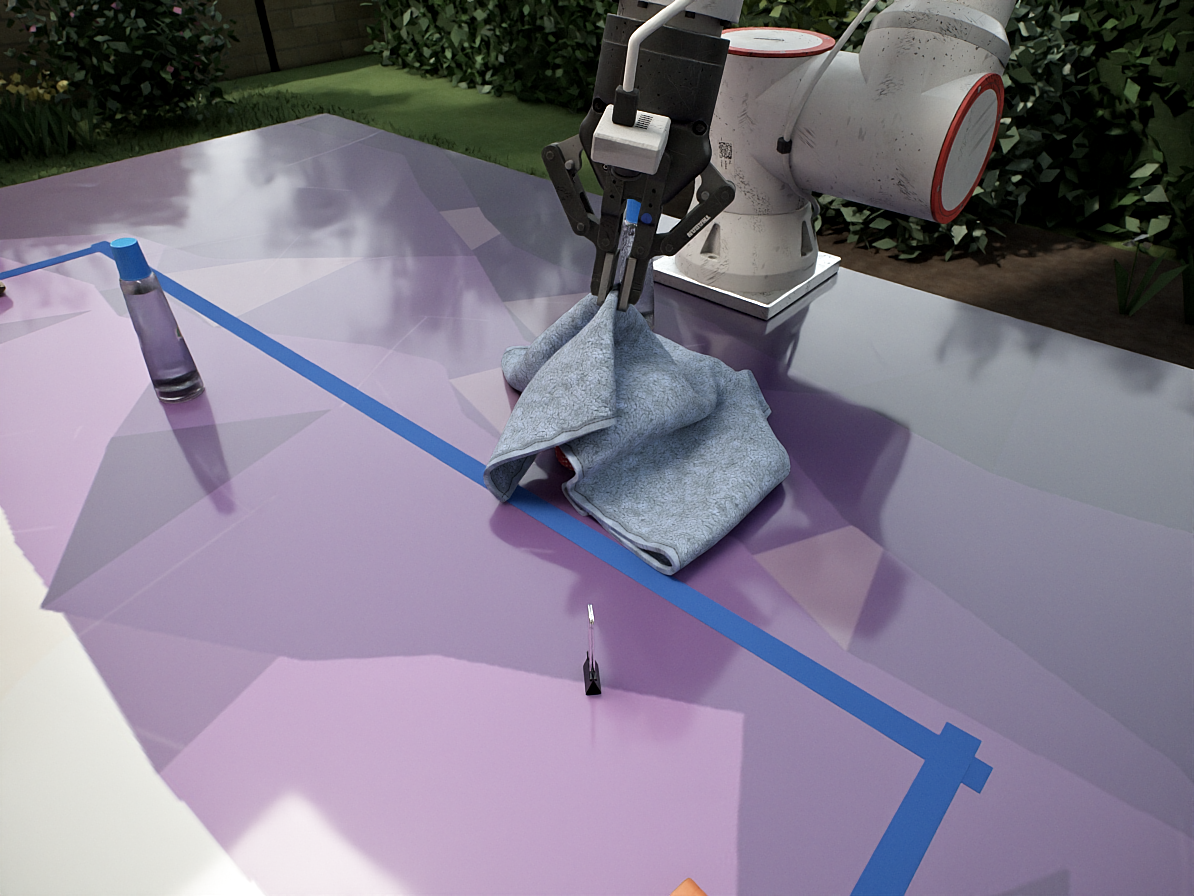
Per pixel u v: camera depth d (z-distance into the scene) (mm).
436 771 409
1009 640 476
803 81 689
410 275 872
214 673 457
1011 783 404
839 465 608
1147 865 373
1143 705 441
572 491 560
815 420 655
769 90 705
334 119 1350
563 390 542
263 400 678
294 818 390
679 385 579
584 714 435
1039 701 443
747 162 746
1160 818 391
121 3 3985
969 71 633
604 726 429
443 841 380
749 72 702
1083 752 418
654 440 596
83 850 378
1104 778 407
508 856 375
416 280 862
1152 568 523
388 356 736
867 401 677
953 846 379
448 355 737
